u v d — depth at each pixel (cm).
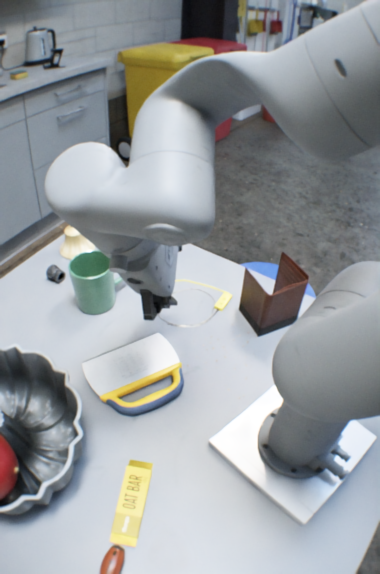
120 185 31.1
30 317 73.1
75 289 71.0
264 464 52.5
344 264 207.5
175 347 69.6
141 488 49.4
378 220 244.9
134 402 58.9
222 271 84.8
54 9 192.4
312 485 49.9
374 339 23.5
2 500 46.2
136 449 55.2
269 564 42.5
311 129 20.4
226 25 282.9
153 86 237.0
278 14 415.6
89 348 68.5
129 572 41.3
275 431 51.4
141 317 74.4
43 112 170.2
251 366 67.1
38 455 51.7
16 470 39.5
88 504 48.2
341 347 25.9
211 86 29.6
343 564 41.5
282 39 477.5
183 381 62.7
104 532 45.4
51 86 165.8
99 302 72.3
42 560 41.1
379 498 48.7
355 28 15.8
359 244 222.4
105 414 59.2
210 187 31.6
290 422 46.5
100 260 74.8
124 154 283.5
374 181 290.0
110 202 31.0
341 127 19.5
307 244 218.9
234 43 266.7
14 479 39.2
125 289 79.7
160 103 31.9
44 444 53.6
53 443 54.3
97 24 228.2
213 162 33.0
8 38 178.9
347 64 16.8
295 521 47.1
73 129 192.6
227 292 79.6
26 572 39.3
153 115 31.7
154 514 47.9
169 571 41.8
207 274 83.9
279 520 47.4
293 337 30.4
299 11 469.7
